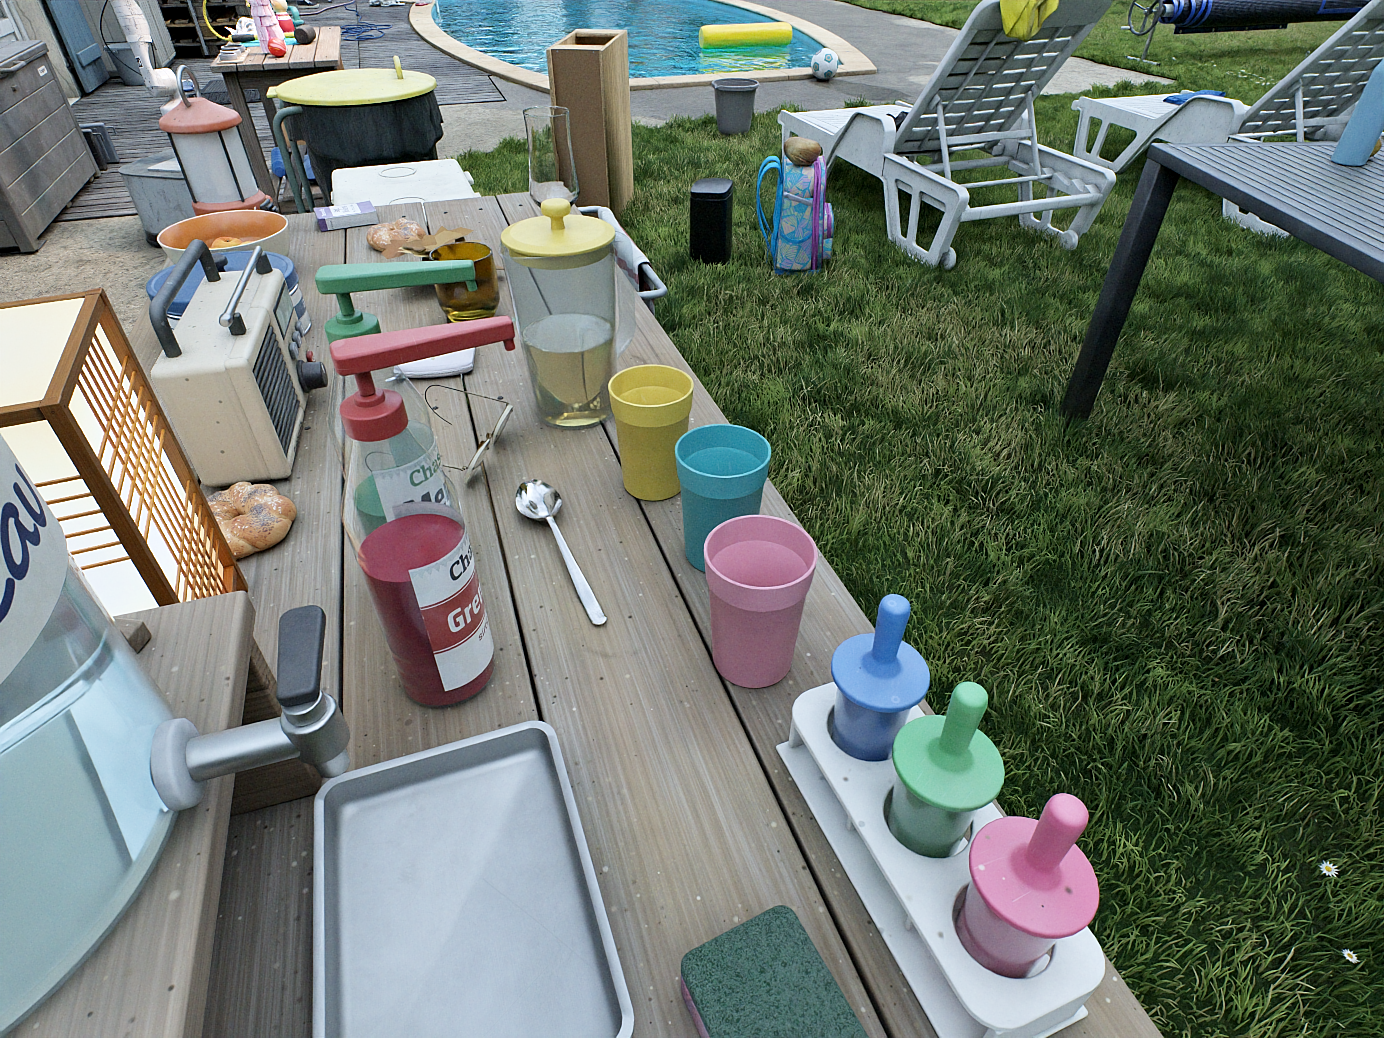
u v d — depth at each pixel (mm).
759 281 3017
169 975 260
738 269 3141
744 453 635
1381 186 1558
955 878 396
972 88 3158
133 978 259
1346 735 1449
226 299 762
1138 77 6398
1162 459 2095
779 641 524
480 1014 393
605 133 3216
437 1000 398
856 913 434
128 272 3157
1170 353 2554
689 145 4549
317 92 1897
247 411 691
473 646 520
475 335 419
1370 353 2506
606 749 516
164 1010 252
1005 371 2483
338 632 598
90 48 5861
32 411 369
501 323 423
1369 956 1149
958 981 358
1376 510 1971
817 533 1888
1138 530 1863
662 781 498
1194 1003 1101
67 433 380
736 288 3053
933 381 2473
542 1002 397
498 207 1385
